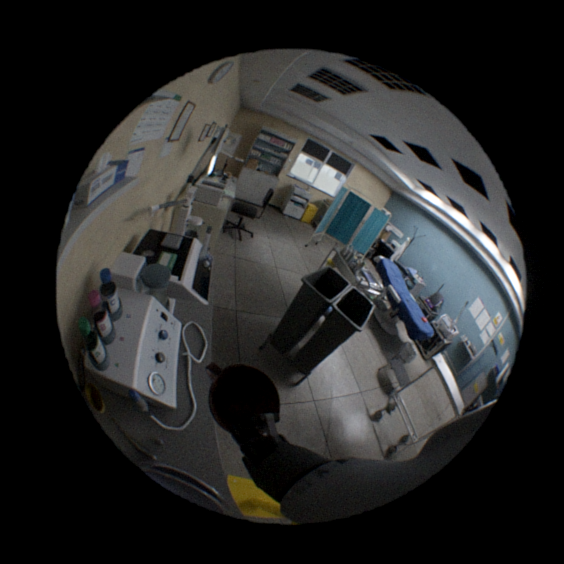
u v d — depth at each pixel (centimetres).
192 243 107.8
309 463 11.4
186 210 122.6
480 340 260.6
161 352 46.5
